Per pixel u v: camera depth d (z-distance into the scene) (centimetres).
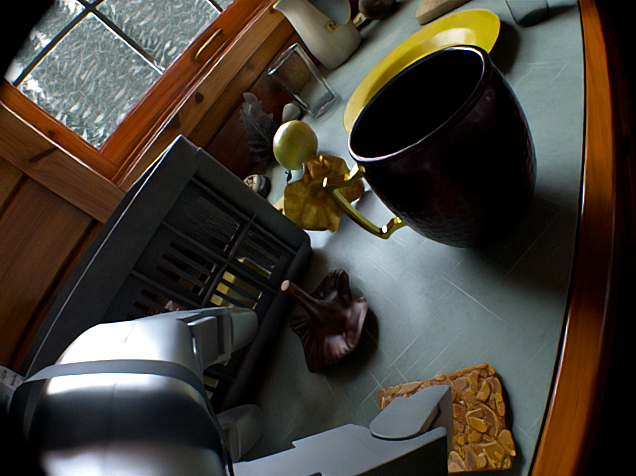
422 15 47.2
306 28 61.7
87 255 42.6
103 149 59.7
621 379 71.5
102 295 20.7
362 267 27.7
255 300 29.4
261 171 63.0
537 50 27.2
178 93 69.2
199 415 6.0
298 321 27.8
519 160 14.8
